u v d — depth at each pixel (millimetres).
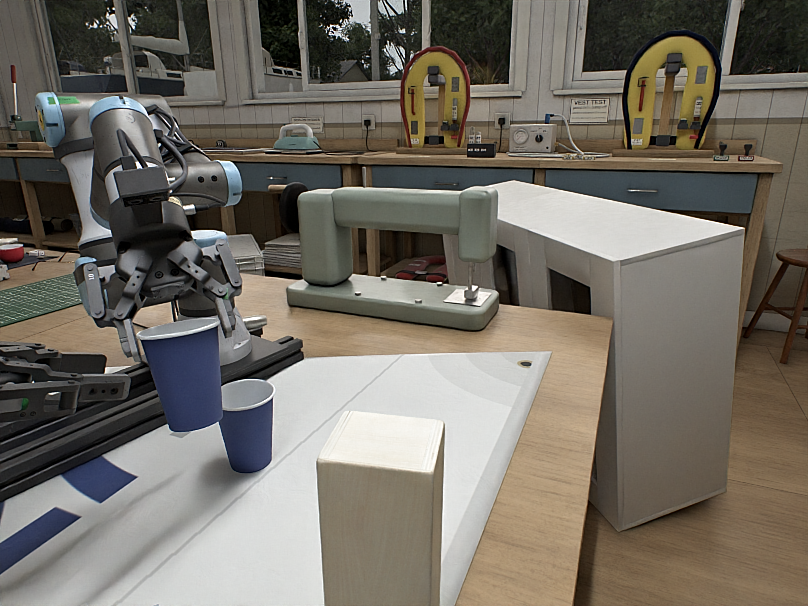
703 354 1302
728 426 1406
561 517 592
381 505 345
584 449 715
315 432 759
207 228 4063
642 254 1161
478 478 657
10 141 4360
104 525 586
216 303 537
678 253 1187
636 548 1358
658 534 1403
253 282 1490
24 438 733
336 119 3378
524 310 1245
